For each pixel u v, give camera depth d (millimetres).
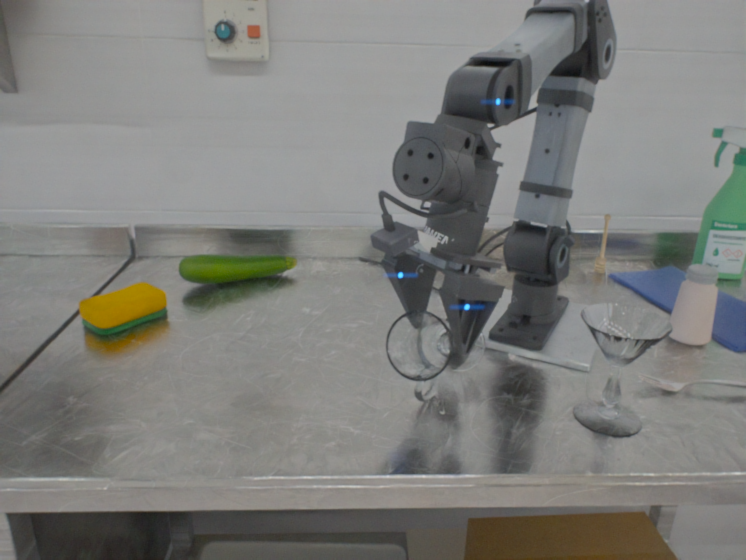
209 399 701
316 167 1173
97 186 1169
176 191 1179
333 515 1484
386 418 673
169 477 575
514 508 1500
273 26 1079
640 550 1117
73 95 1107
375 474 585
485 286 619
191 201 1187
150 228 1139
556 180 801
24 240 1137
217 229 1145
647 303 999
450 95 624
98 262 1120
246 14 1036
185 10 1063
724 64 1135
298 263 1141
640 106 1157
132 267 1100
